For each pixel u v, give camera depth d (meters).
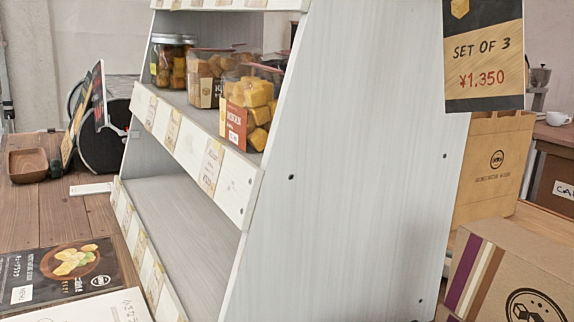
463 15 0.401
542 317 0.381
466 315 0.457
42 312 0.578
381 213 0.501
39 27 1.967
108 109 1.053
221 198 0.458
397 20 0.431
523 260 0.392
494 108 0.383
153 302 0.593
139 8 2.187
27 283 0.638
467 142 0.886
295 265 0.459
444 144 0.519
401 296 0.564
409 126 0.482
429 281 0.584
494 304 0.424
